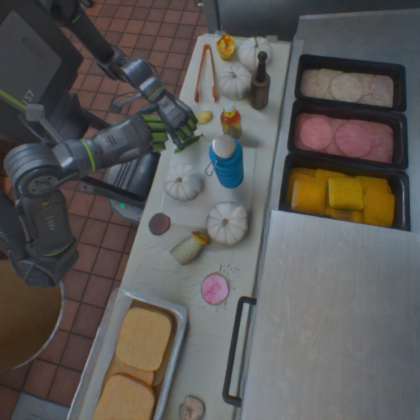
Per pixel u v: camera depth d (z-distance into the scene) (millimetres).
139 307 564
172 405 551
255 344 503
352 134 752
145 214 700
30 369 1385
